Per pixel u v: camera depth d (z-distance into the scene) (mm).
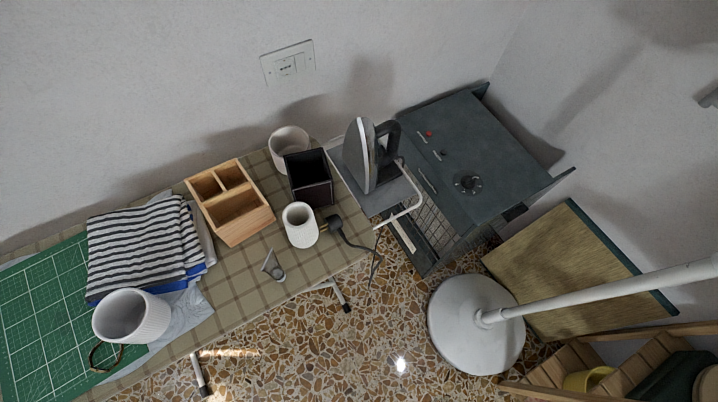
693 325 879
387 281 1511
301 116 827
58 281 609
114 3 444
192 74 585
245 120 741
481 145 980
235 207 671
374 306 1458
